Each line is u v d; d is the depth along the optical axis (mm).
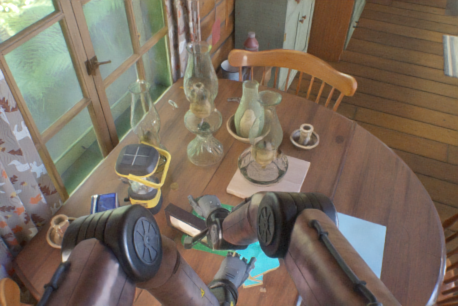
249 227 663
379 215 1253
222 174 1373
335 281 416
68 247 454
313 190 1324
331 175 1372
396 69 3151
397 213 1259
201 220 1134
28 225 1177
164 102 1658
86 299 381
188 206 1275
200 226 1119
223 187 1332
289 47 2604
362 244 1174
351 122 1571
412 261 1140
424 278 1103
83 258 420
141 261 453
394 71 3131
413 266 1129
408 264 1133
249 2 2289
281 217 516
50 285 393
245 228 682
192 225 1127
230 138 1503
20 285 1224
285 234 511
